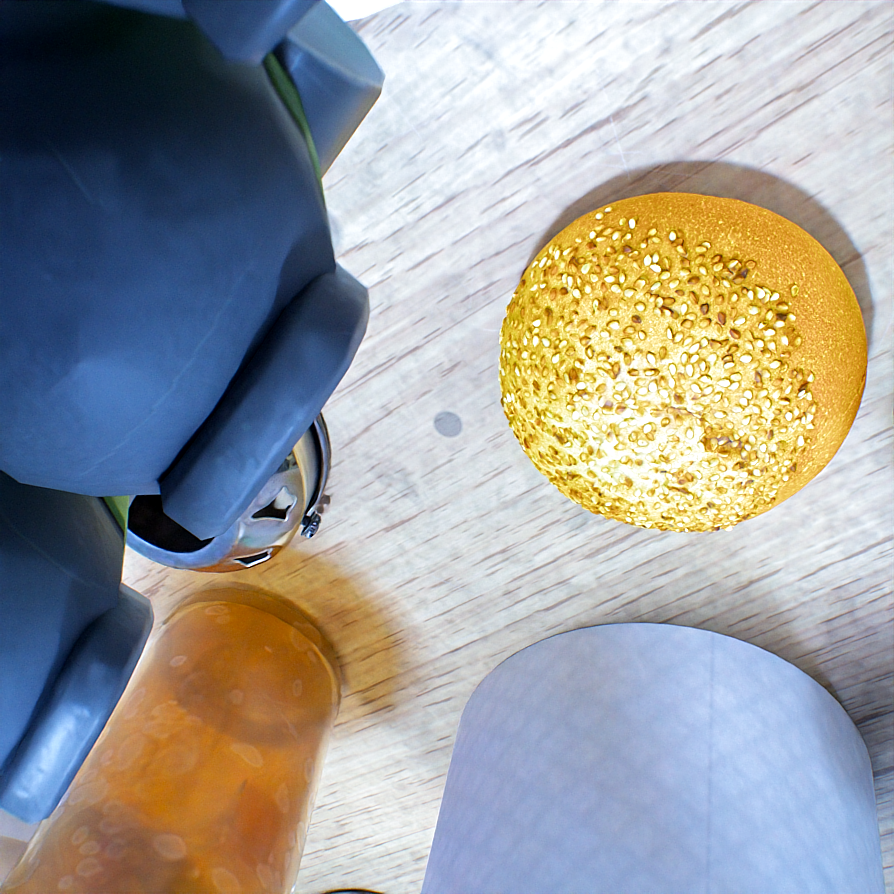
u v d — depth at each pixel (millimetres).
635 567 282
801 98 207
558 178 227
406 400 267
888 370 236
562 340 214
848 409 218
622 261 207
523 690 293
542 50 213
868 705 293
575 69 214
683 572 280
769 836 247
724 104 211
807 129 211
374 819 369
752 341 203
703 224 206
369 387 267
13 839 403
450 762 319
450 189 233
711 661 281
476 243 239
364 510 291
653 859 239
